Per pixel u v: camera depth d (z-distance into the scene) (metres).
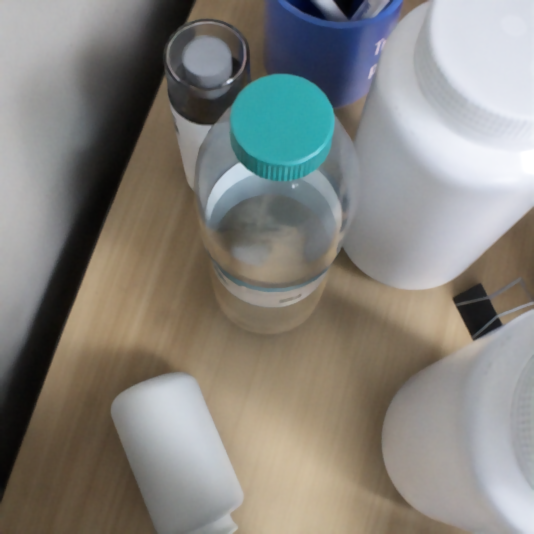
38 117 0.355
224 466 0.341
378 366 0.393
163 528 0.327
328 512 0.369
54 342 0.485
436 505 0.288
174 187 0.425
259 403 0.386
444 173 0.247
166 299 0.404
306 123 0.210
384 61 0.257
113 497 0.370
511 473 0.208
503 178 0.242
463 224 0.281
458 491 0.240
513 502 0.207
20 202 0.365
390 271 0.366
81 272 0.502
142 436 0.335
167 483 0.327
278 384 0.390
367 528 0.366
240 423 0.383
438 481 0.261
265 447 0.379
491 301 0.405
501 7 0.230
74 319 0.400
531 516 0.205
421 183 0.263
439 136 0.243
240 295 0.325
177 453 0.330
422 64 0.236
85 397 0.386
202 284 0.407
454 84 0.222
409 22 0.260
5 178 0.339
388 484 0.373
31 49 0.324
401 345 0.397
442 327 0.400
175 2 0.527
